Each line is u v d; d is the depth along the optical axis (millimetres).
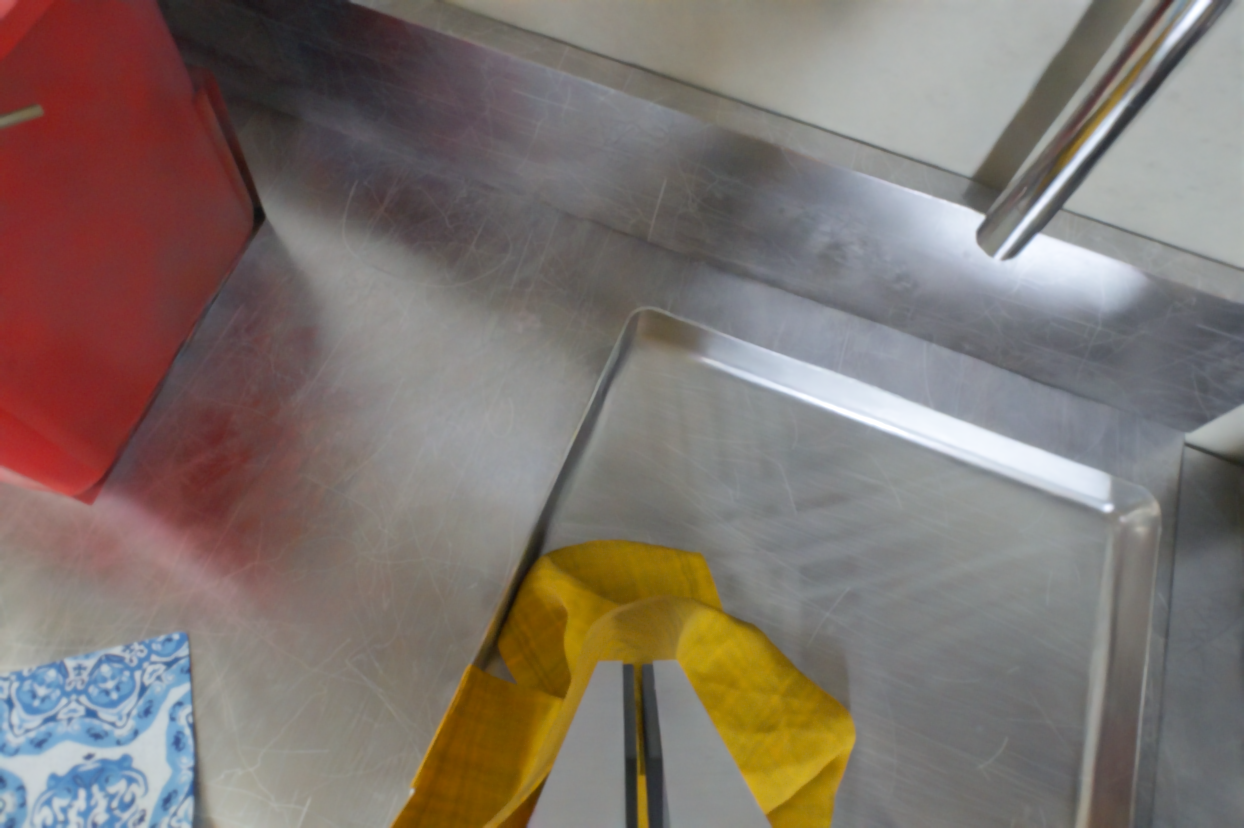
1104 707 354
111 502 368
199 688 338
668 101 361
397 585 361
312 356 406
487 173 448
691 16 338
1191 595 416
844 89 341
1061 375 417
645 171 399
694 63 358
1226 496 441
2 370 287
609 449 394
